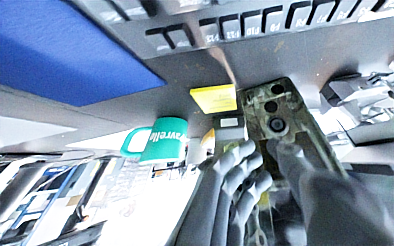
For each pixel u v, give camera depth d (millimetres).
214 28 80
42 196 1299
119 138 301
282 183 104
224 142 229
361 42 130
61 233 353
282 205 232
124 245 2205
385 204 209
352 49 137
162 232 3039
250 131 144
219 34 84
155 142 192
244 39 97
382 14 94
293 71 159
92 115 187
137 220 2507
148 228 2704
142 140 346
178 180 4009
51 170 1395
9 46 84
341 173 94
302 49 127
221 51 115
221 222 57
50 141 257
